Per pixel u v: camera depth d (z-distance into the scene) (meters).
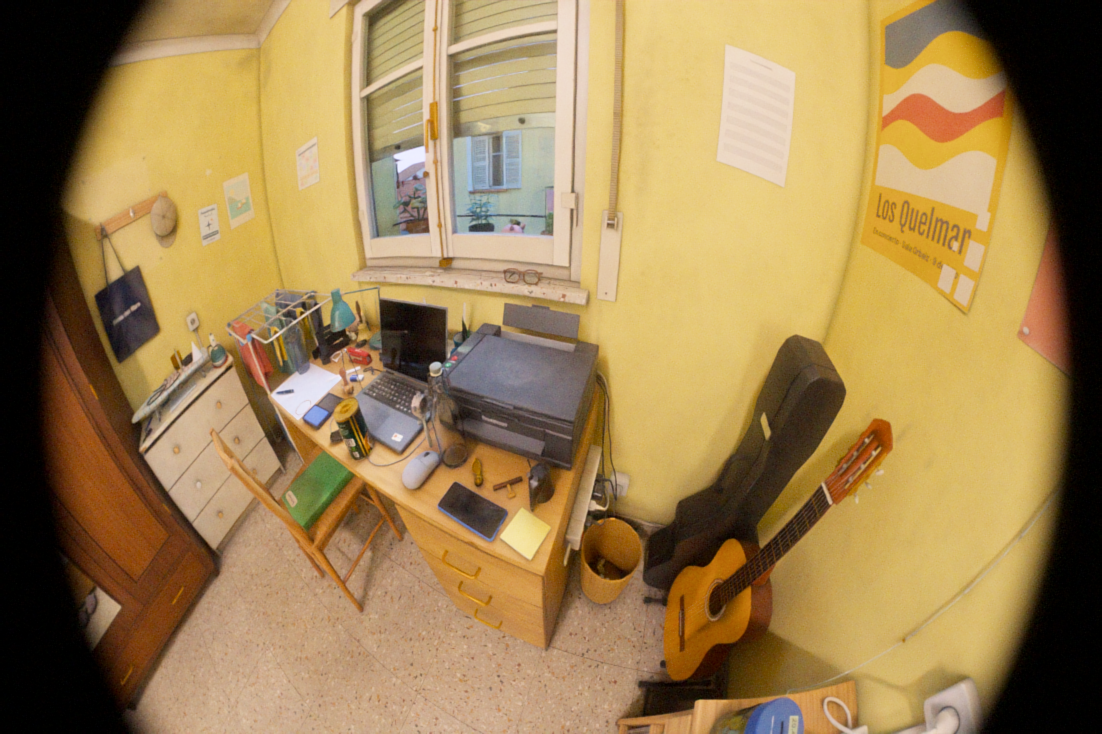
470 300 1.017
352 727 0.515
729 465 0.685
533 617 0.663
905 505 0.240
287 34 0.535
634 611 1.027
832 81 0.309
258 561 0.864
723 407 0.886
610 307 0.867
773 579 0.676
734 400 0.860
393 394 0.829
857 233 0.452
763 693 0.464
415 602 0.998
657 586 1.066
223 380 0.860
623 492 1.167
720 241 0.666
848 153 0.382
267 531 1.016
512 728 0.669
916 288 0.251
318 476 0.881
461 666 0.830
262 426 1.418
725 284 0.713
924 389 0.232
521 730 0.666
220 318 0.978
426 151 0.747
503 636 0.945
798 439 0.483
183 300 0.664
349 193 0.951
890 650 0.151
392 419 0.748
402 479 0.595
